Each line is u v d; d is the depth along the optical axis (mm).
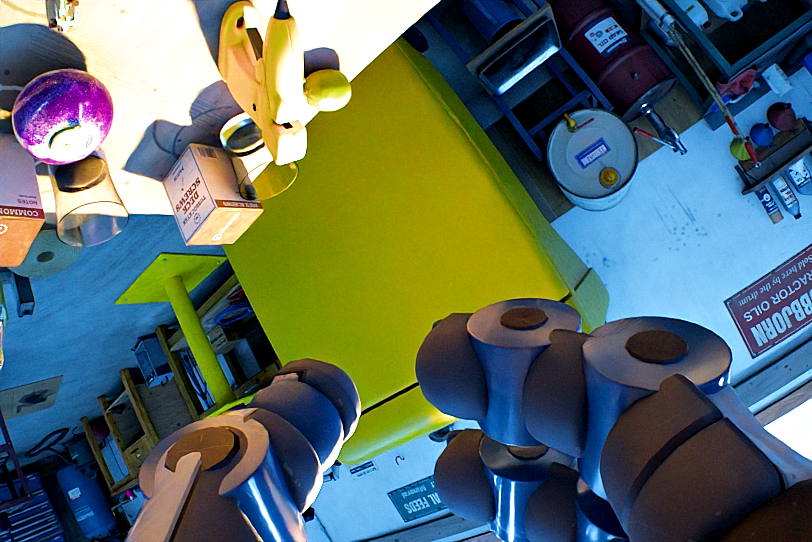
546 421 66
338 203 1103
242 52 415
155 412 3379
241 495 65
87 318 2221
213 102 488
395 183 1020
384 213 1043
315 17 453
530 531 78
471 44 1926
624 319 69
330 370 105
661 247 2084
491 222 922
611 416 56
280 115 363
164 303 2678
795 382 1781
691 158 1978
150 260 2117
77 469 4198
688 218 2011
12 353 1989
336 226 1114
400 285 1045
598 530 64
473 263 952
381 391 1109
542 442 70
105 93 330
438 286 999
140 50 360
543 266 885
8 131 331
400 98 987
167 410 3486
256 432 78
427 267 1006
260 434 77
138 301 2405
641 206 2115
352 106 1051
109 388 3535
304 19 447
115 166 479
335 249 1124
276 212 1209
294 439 82
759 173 1823
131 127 442
